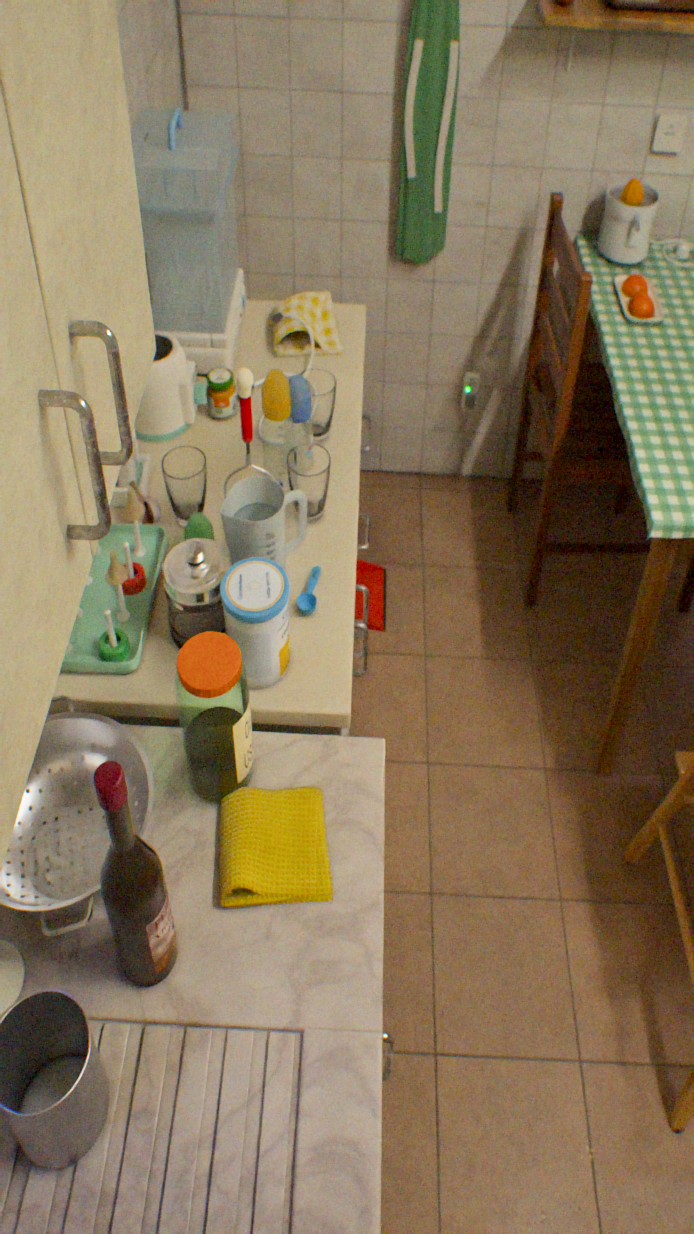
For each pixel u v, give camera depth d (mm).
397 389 2993
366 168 2577
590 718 2529
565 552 2680
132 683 1360
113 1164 976
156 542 1548
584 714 2538
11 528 586
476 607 2787
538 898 2185
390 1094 1894
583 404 2635
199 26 2376
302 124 2513
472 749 2454
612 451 2499
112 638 1371
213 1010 1078
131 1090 1024
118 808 920
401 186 2559
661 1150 1837
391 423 3071
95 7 722
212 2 2342
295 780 1285
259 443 1733
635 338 2299
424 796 2358
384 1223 1744
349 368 1899
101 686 1355
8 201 563
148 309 929
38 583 638
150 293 931
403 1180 1792
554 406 2625
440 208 2581
